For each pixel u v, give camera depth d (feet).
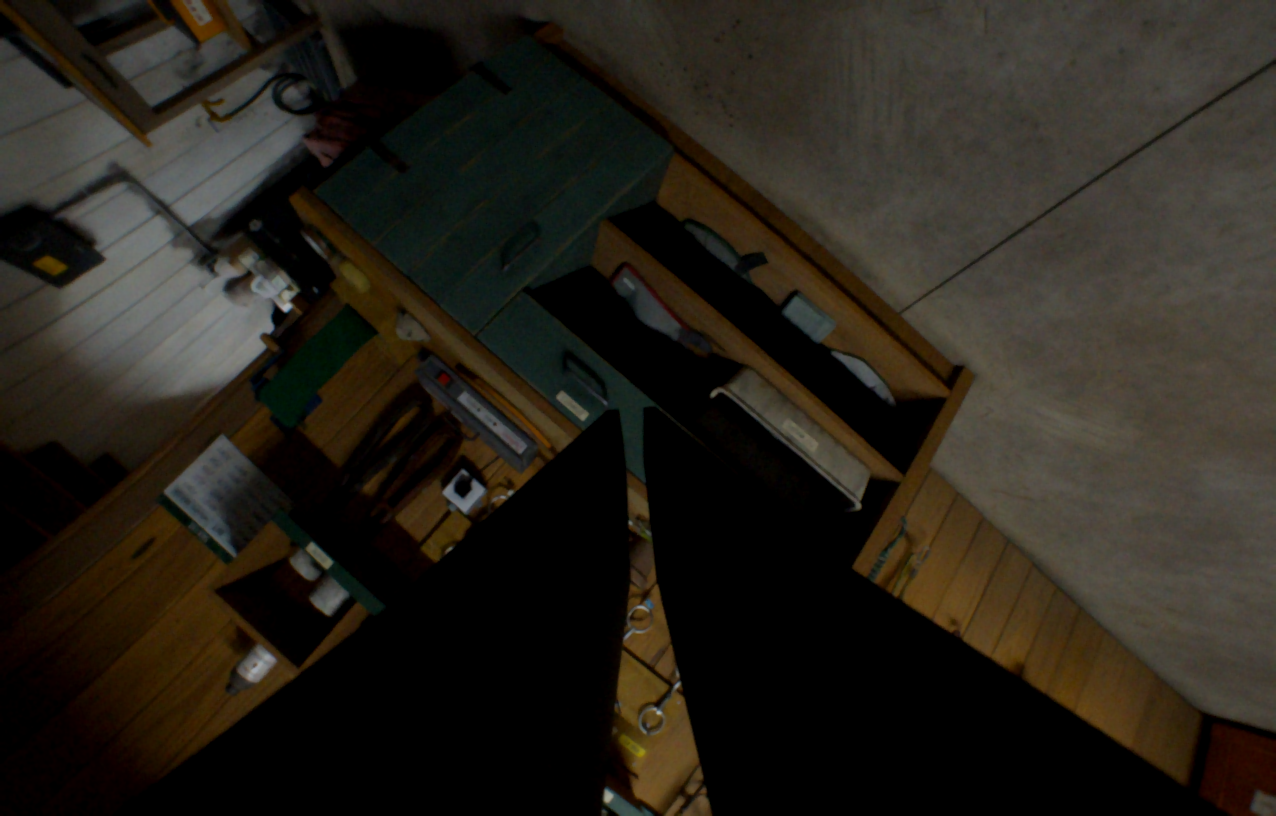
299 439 4.928
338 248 3.930
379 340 4.983
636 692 5.010
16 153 6.848
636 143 4.586
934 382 4.757
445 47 6.114
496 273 4.032
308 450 4.924
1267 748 5.790
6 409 8.907
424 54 6.486
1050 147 3.087
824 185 4.428
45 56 5.623
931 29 3.023
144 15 6.789
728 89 4.278
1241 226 2.779
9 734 3.959
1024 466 5.317
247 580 4.244
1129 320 3.535
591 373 4.013
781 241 4.745
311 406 5.002
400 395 5.243
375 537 4.889
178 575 4.417
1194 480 4.103
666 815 4.842
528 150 4.343
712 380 5.249
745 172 4.867
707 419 5.537
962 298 4.366
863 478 4.532
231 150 9.064
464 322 3.891
